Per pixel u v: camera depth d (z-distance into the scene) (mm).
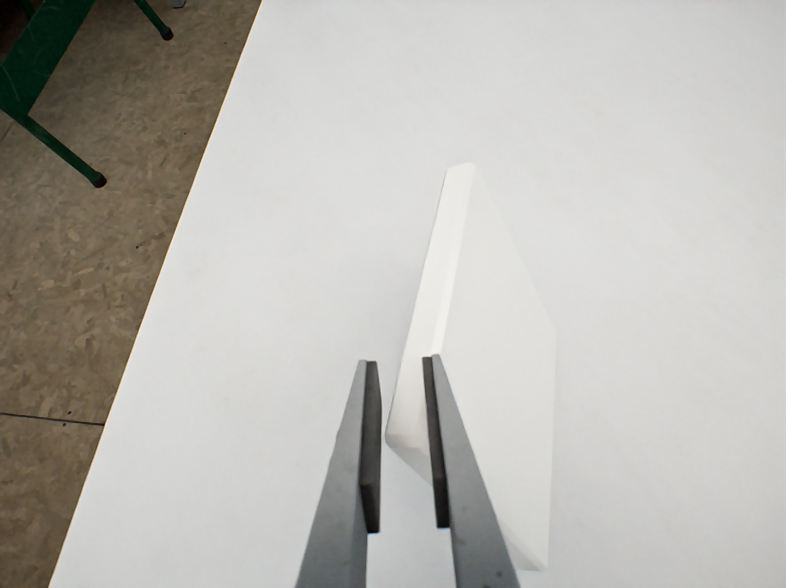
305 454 219
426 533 200
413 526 201
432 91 313
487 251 147
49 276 1350
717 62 299
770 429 202
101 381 1187
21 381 1211
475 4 348
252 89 333
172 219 1392
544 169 276
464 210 138
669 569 184
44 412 1166
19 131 1645
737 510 191
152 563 205
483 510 71
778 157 263
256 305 256
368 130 304
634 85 297
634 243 249
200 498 215
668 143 275
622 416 212
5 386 1209
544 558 152
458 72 319
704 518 191
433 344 113
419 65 326
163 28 1748
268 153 304
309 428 224
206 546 206
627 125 284
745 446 201
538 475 158
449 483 76
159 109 1612
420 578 192
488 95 306
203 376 242
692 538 188
